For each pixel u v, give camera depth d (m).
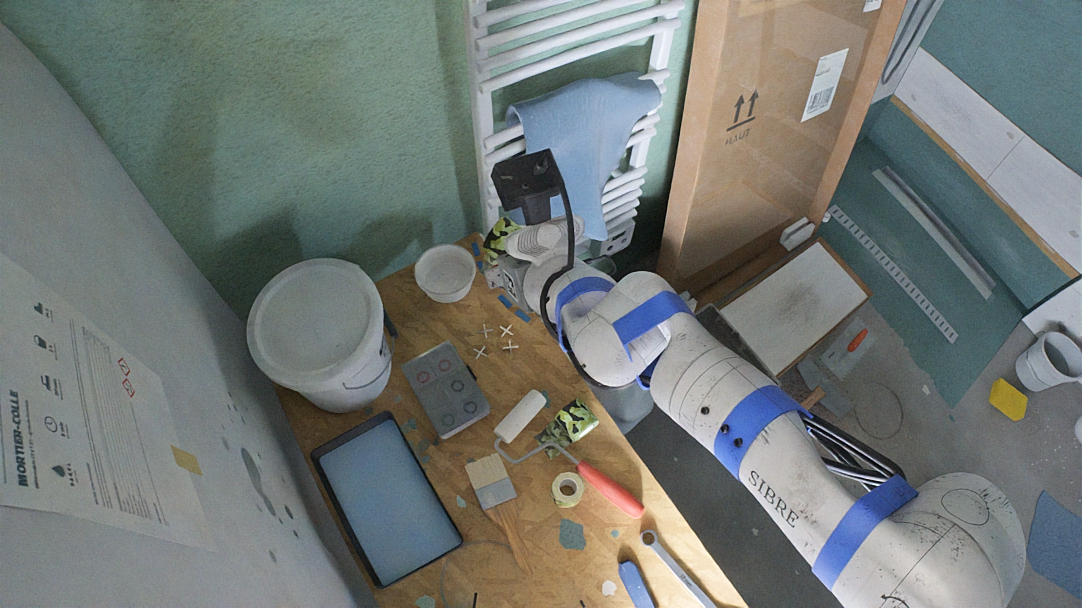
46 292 0.362
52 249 0.400
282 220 0.999
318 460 0.916
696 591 0.835
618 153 1.258
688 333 0.433
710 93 1.139
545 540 0.883
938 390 1.859
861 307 2.031
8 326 0.298
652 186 1.721
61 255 0.414
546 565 0.863
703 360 0.409
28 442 0.270
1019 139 1.782
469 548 0.874
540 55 1.047
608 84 1.046
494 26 0.930
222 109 0.748
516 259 0.680
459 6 0.856
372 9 0.771
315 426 0.965
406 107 0.969
